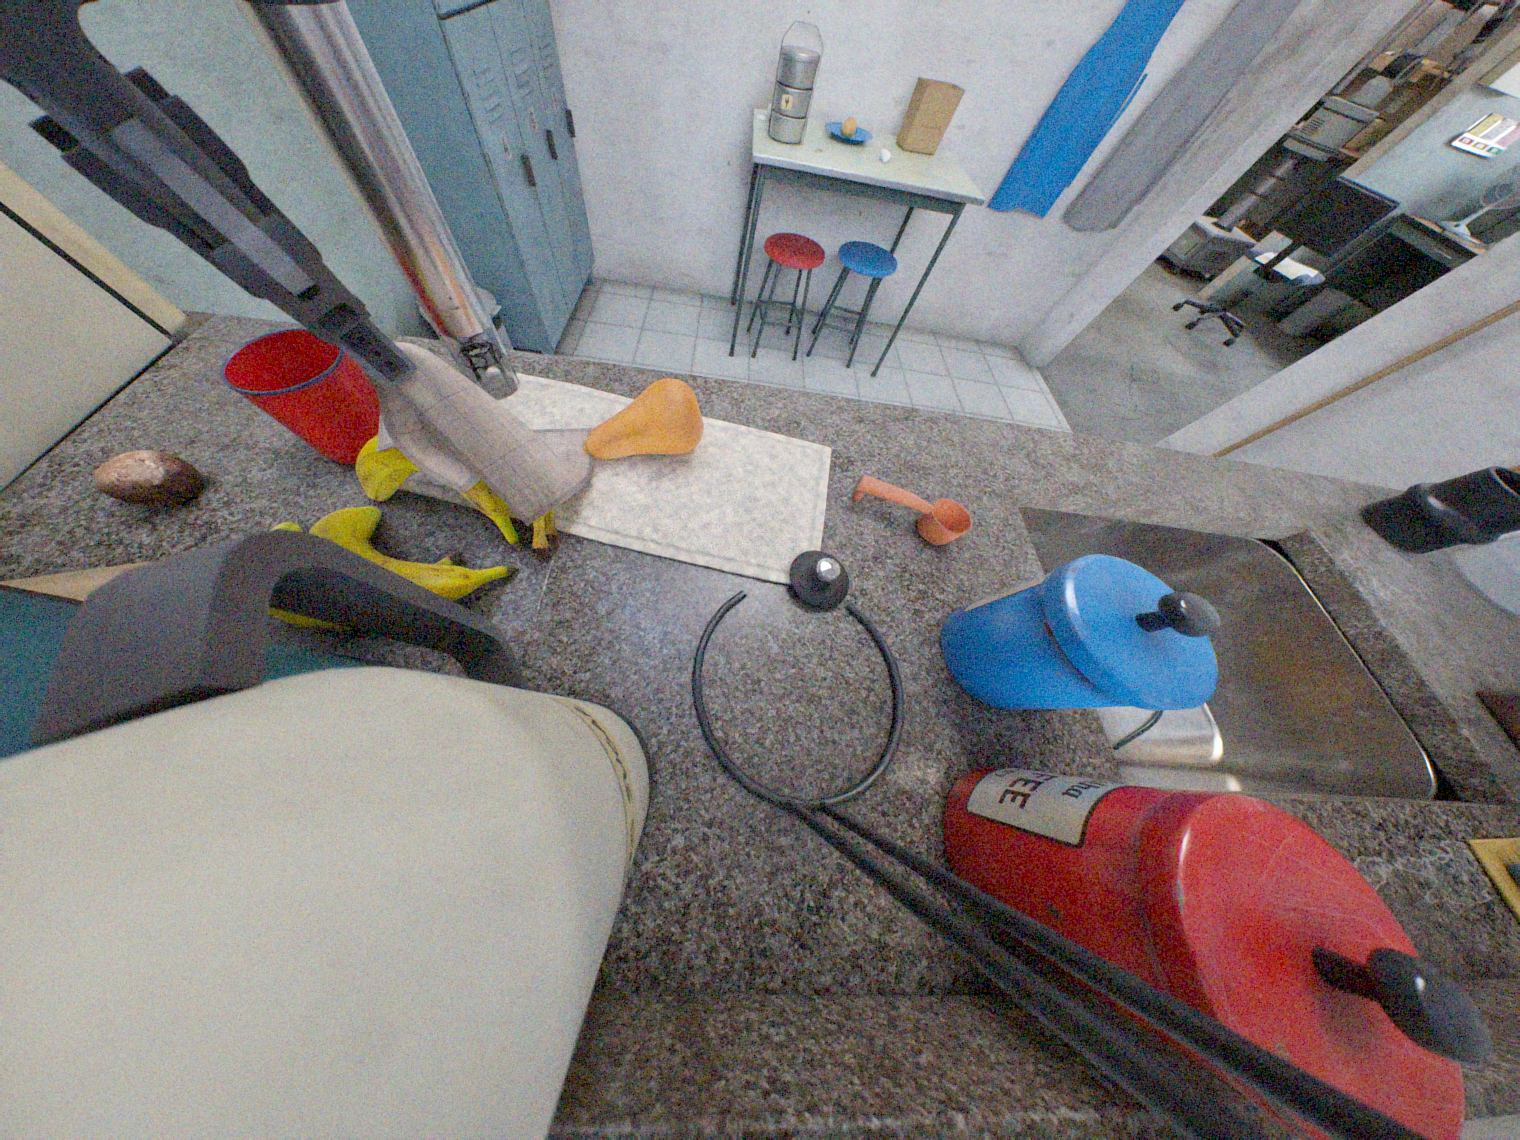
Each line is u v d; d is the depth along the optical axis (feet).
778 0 3.887
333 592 0.320
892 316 6.945
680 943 0.633
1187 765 1.445
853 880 0.702
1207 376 7.751
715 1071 0.465
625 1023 0.530
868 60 4.219
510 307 4.539
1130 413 6.678
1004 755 0.841
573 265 5.413
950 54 4.124
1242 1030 0.341
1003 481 1.265
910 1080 0.469
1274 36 3.749
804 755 0.794
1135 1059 0.168
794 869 0.700
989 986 0.651
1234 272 9.211
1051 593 0.669
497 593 0.881
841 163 3.929
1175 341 8.346
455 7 2.663
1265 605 1.445
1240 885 0.397
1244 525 1.364
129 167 0.291
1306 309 9.083
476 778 0.188
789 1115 0.416
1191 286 10.170
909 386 6.218
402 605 0.385
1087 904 0.478
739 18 4.016
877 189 4.053
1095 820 0.517
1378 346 3.164
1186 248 10.040
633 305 6.390
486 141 3.207
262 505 0.915
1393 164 7.085
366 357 0.573
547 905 0.182
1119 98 4.199
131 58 1.875
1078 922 0.487
